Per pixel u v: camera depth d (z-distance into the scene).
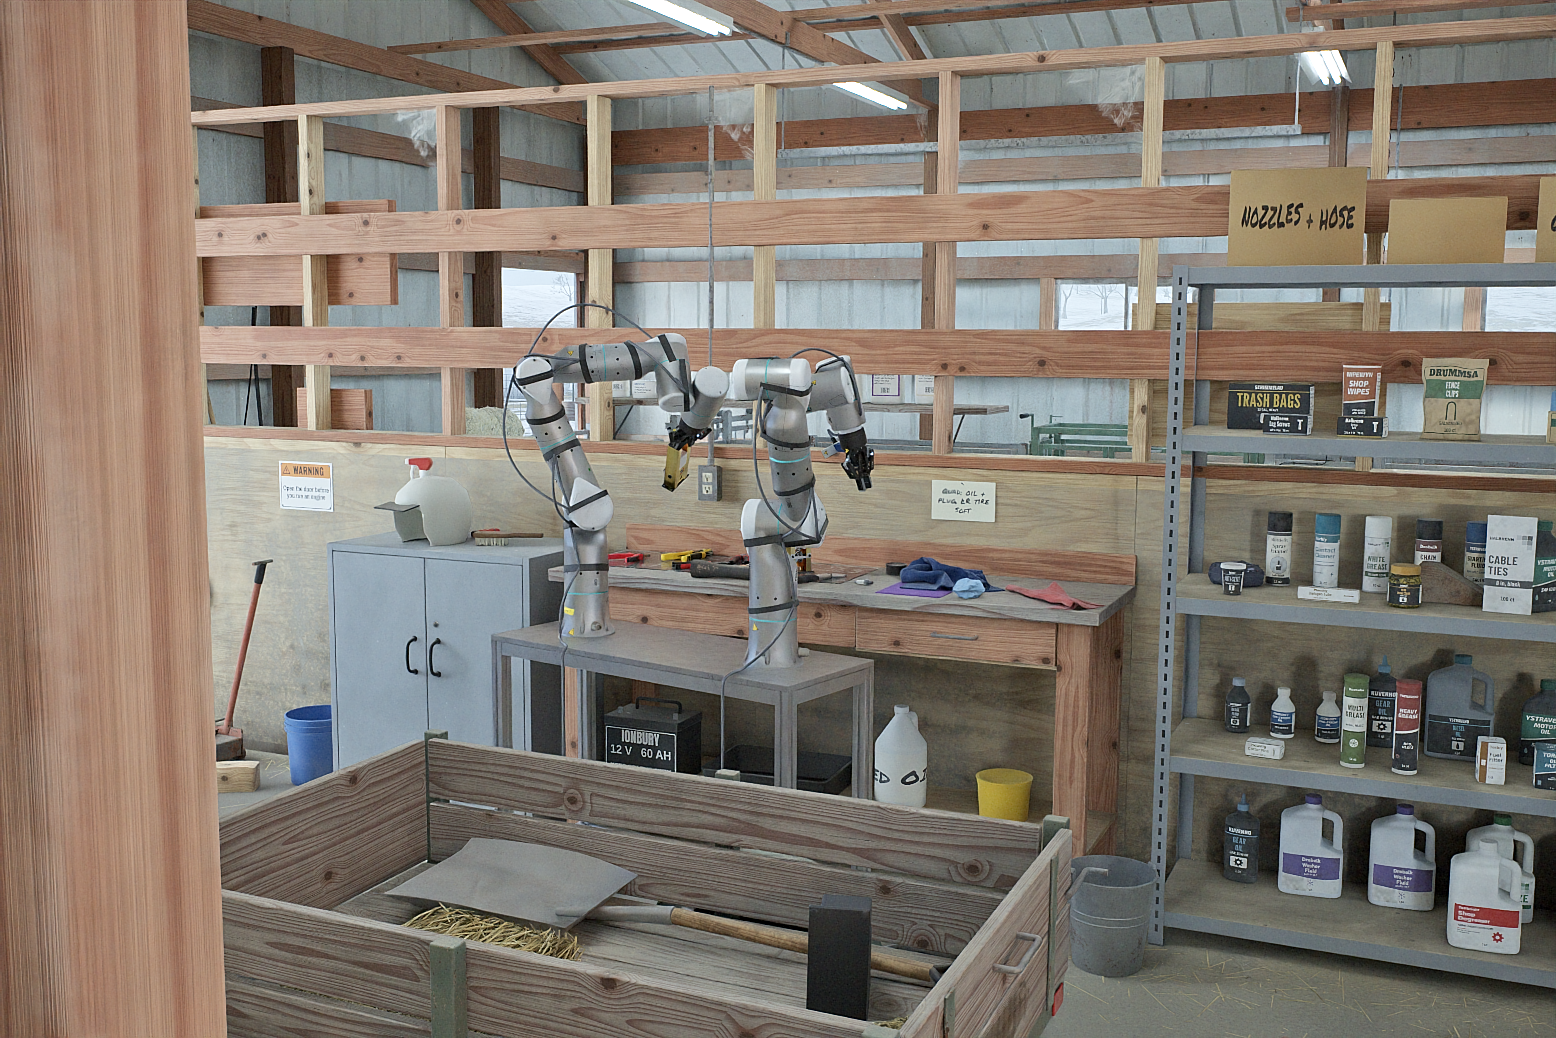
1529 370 3.928
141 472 0.121
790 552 4.573
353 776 3.241
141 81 0.119
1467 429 3.698
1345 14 6.528
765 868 3.143
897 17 8.882
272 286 5.744
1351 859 4.266
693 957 2.975
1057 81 9.455
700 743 4.859
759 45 9.610
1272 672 4.299
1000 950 2.441
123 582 0.120
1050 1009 2.868
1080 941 3.878
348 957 2.426
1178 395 3.879
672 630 4.347
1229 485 4.293
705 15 6.570
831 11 7.452
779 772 3.703
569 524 4.218
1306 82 8.860
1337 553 4.074
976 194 4.472
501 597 4.799
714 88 4.851
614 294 10.802
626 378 4.208
